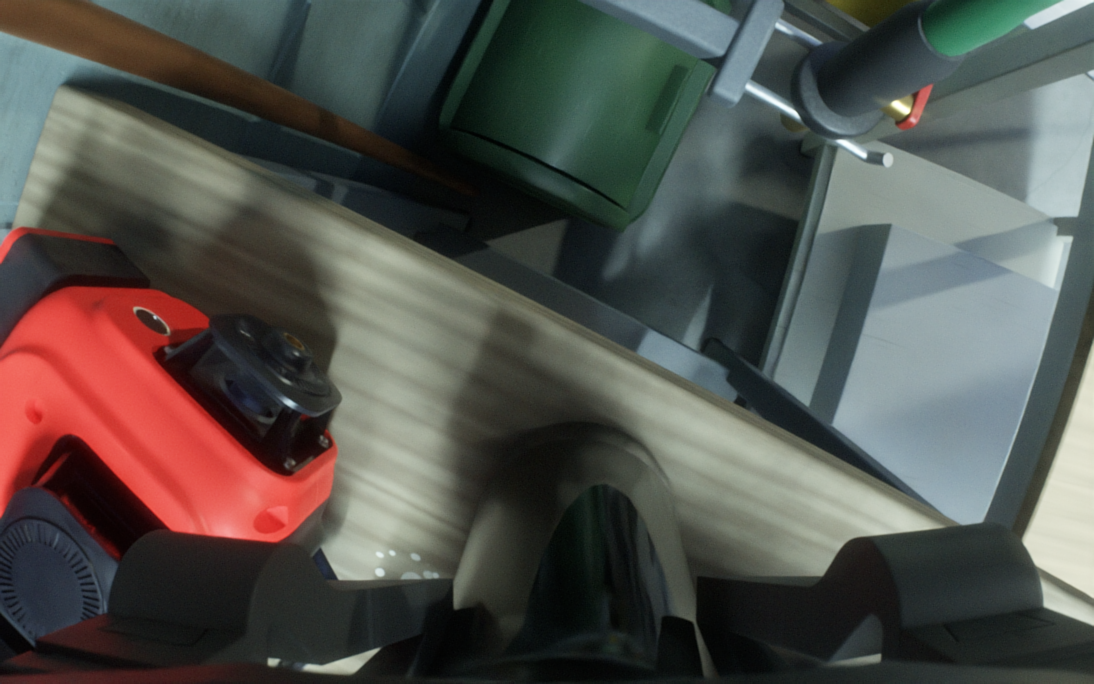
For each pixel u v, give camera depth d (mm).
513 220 1066
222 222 226
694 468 229
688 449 228
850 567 69
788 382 932
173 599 62
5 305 159
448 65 730
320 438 208
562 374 227
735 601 107
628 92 595
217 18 309
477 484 235
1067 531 319
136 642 54
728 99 325
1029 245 868
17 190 232
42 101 222
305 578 74
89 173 226
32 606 131
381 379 231
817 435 533
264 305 230
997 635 51
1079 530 318
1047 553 322
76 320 156
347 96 525
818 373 926
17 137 218
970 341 804
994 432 822
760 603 96
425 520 239
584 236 1063
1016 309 791
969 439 826
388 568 244
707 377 865
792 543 232
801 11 808
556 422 230
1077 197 983
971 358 807
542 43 582
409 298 226
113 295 172
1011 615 56
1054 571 324
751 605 100
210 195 224
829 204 885
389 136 672
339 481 239
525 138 591
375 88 571
